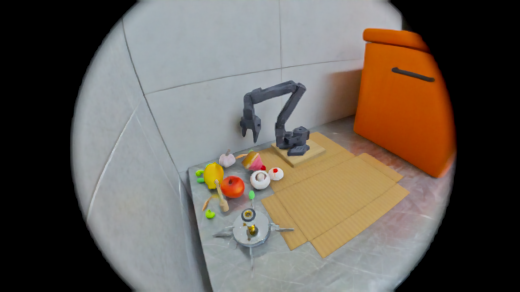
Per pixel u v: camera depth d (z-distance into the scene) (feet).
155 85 1.463
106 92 0.715
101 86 0.668
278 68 1.923
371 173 1.675
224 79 1.719
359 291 0.868
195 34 1.404
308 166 1.843
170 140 1.777
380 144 2.038
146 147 1.138
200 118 1.809
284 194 1.549
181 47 1.408
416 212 1.246
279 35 1.730
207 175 1.596
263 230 1.156
